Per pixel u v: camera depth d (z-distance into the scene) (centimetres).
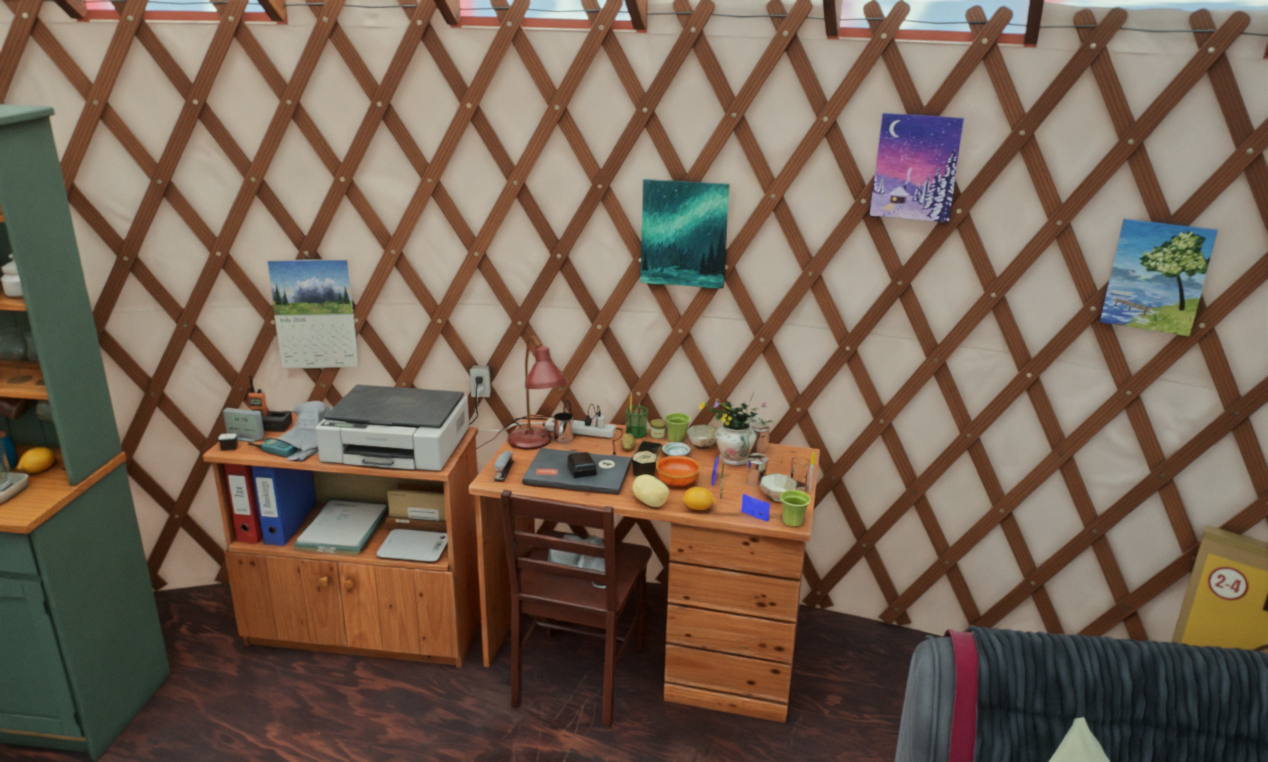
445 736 309.7
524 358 358.2
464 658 344.0
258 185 324.3
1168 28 265.8
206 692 326.1
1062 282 301.4
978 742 217.3
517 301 349.8
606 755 303.7
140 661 315.7
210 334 345.1
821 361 339.4
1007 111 287.6
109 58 301.0
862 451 343.6
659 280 335.0
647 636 358.7
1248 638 293.4
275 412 335.8
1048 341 309.7
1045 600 338.0
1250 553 289.6
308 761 298.7
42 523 266.2
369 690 328.7
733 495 307.3
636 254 334.7
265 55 309.7
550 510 286.9
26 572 268.7
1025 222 299.7
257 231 334.1
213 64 307.5
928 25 291.1
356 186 329.1
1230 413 287.5
